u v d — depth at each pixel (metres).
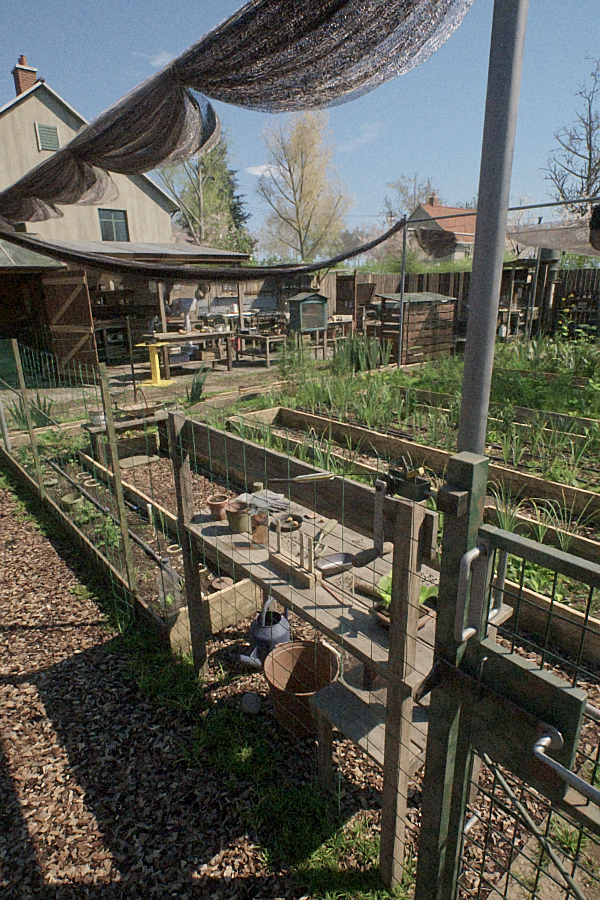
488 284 0.824
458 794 1.024
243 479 4.325
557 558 0.755
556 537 3.055
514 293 13.985
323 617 1.422
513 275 12.783
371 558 0.931
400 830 1.372
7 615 2.682
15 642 2.480
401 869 1.434
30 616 2.684
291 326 10.770
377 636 1.341
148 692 2.128
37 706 2.092
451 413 5.635
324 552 1.765
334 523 1.912
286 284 15.220
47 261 8.733
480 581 0.867
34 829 1.614
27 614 2.679
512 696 0.871
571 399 6.261
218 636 2.483
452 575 0.912
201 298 13.550
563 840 1.525
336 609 1.456
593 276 13.733
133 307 12.353
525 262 13.176
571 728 0.797
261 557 1.742
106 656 2.374
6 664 2.344
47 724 2.005
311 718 1.870
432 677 0.944
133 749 1.884
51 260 8.808
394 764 1.286
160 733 1.955
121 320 11.711
